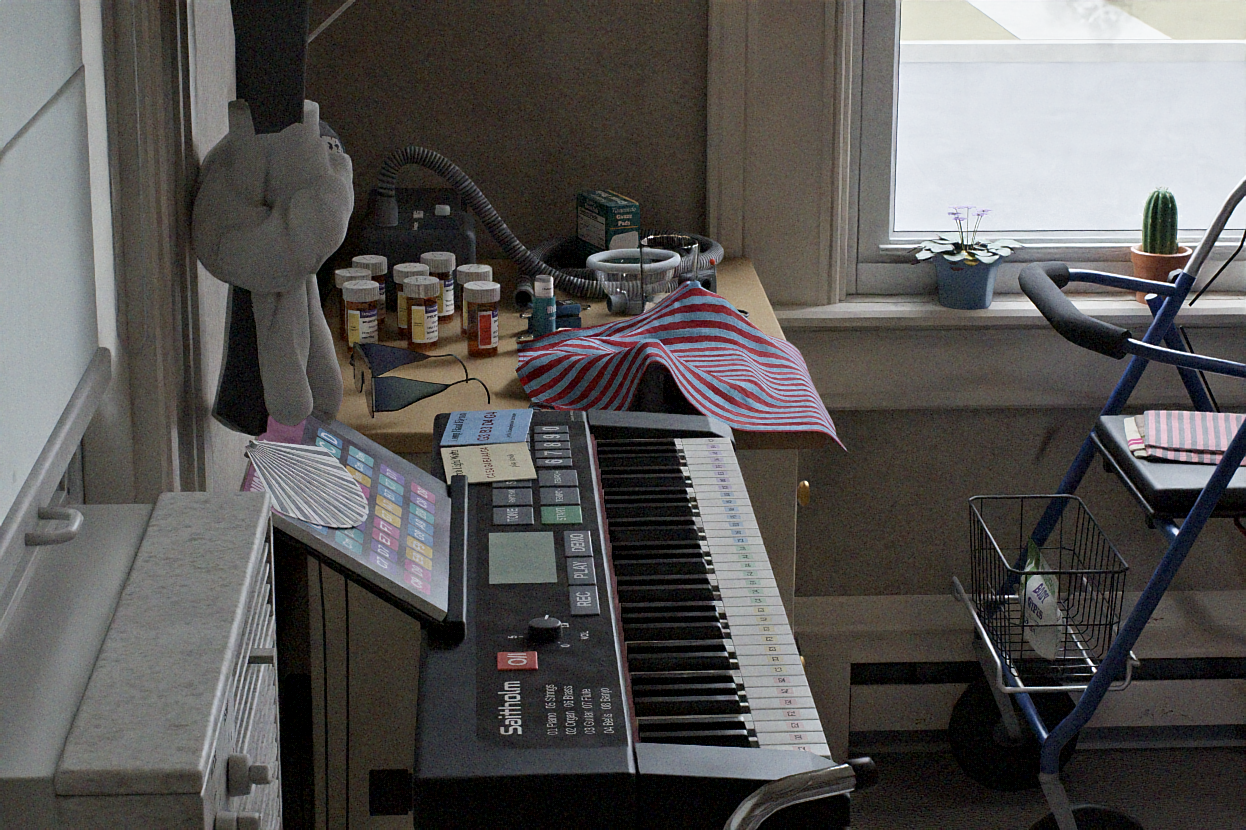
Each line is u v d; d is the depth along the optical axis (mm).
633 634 2185
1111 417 3633
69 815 1352
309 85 3710
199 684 1460
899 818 3774
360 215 3763
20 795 1356
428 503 2388
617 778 1887
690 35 3717
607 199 3603
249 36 1961
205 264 2023
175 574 1634
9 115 1563
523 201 3769
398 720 3017
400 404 2960
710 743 1967
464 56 3710
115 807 1352
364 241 3425
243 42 1963
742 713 2036
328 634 2985
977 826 3748
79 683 1477
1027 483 3918
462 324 3385
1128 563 3959
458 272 3299
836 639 3926
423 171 3750
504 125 3738
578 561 2322
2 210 1530
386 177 3441
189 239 2069
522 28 3703
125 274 1925
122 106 1896
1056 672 3978
